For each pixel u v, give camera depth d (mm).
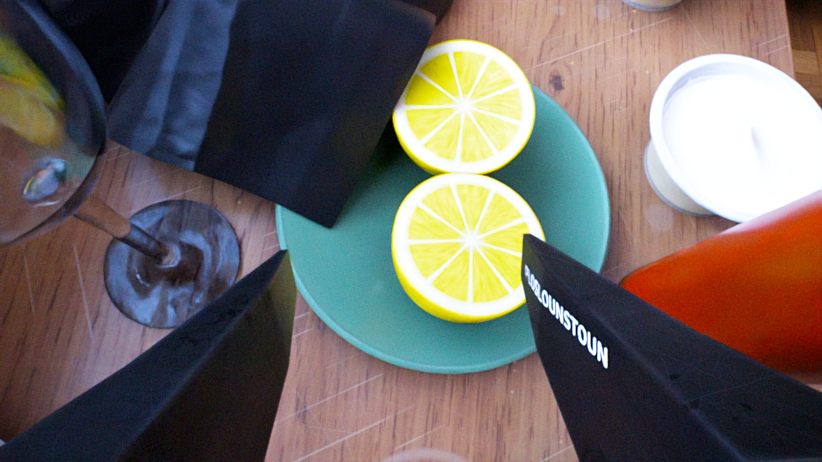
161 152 201
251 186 213
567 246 223
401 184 232
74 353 209
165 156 202
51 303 214
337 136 204
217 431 66
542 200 232
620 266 235
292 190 214
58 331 211
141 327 213
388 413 209
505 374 217
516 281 181
